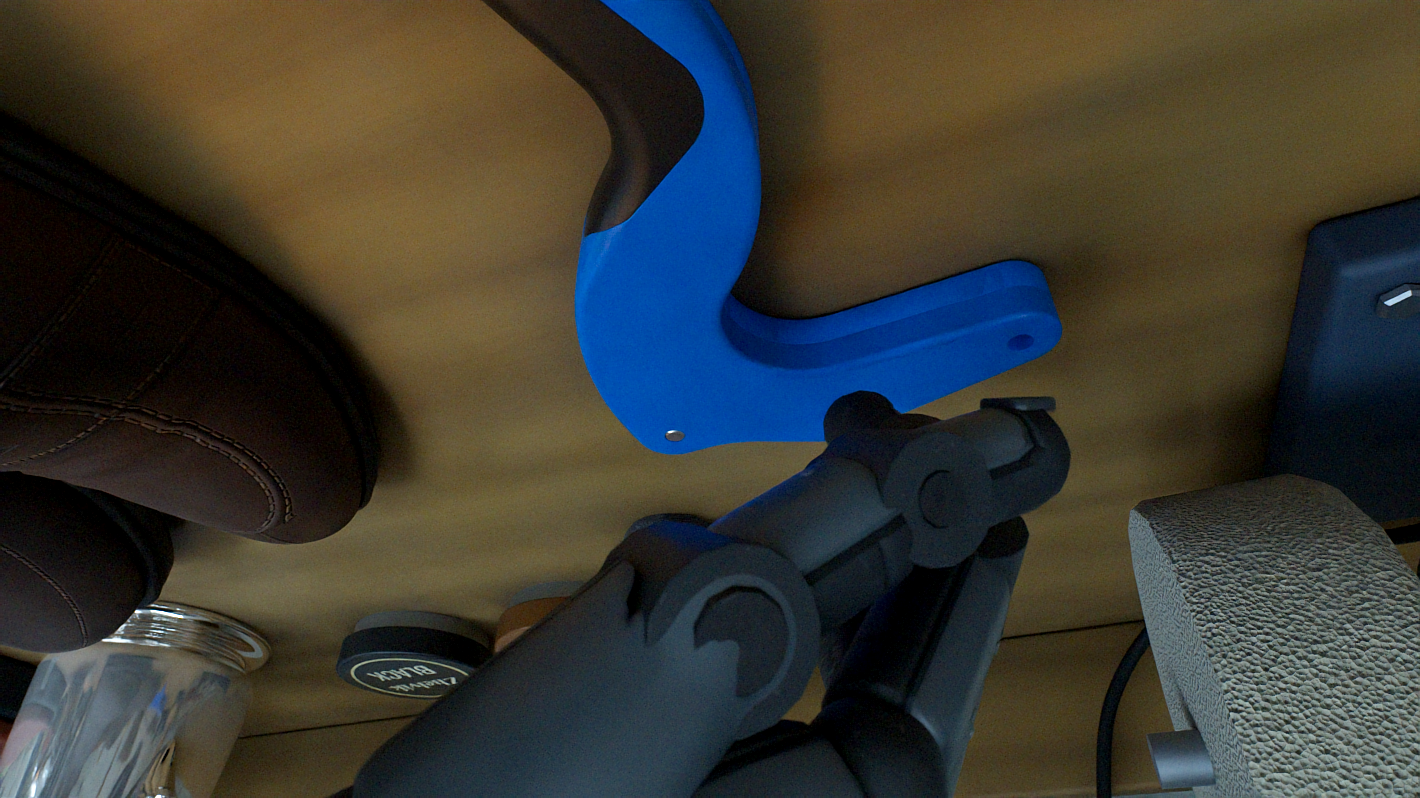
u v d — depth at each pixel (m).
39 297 0.188
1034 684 0.436
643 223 0.191
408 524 0.357
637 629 0.092
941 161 0.204
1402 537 0.318
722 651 0.093
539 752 0.083
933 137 0.198
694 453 0.310
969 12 0.174
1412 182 0.208
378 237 0.225
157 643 0.417
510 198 0.214
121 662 0.404
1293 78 0.185
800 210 0.217
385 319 0.252
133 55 0.183
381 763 0.087
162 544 0.338
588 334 0.222
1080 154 0.202
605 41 0.156
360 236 0.225
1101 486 0.327
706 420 0.254
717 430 0.258
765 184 0.210
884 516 0.106
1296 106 0.191
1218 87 0.187
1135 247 0.226
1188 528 0.207
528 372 0.272
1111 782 0.398
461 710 0.088
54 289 0.191
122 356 0.203
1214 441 0.301
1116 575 0.392
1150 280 0.236
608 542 0.369
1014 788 0.412
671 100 0.165
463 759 0.083
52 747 0.380
